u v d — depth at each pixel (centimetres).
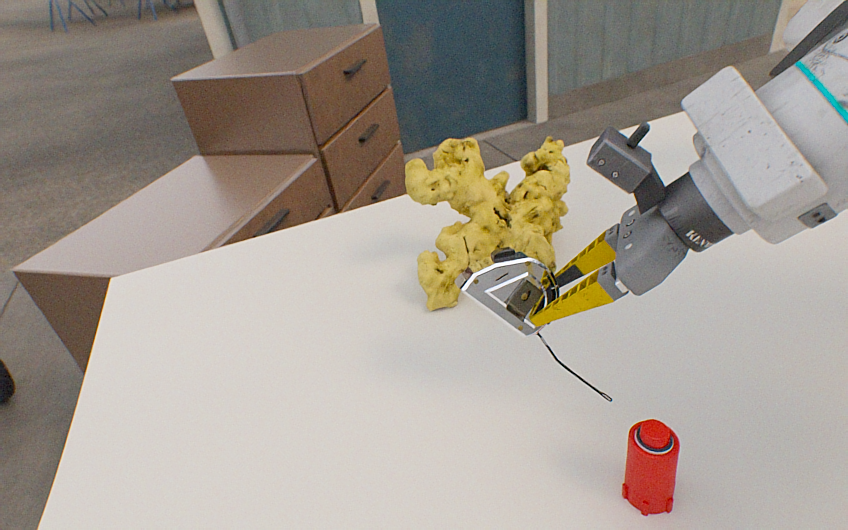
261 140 162.9
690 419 51.9
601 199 90.0
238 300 79.7
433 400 58.1
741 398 53.2
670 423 51.8
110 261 118.2
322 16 278.8
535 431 53.0
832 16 38.4
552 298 48.4
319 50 167.8
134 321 78.9
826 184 34.0
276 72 149.7
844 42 33.6
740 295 65.6
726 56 389.0
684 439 50.2
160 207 139.5
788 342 58.4
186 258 92.7
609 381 57.0
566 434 52.3
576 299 44.2
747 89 34.7
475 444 52.7
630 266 39.8
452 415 56.0
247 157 162.9
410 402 58.3
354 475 51.7
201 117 164.5
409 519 47.2
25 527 151.4
